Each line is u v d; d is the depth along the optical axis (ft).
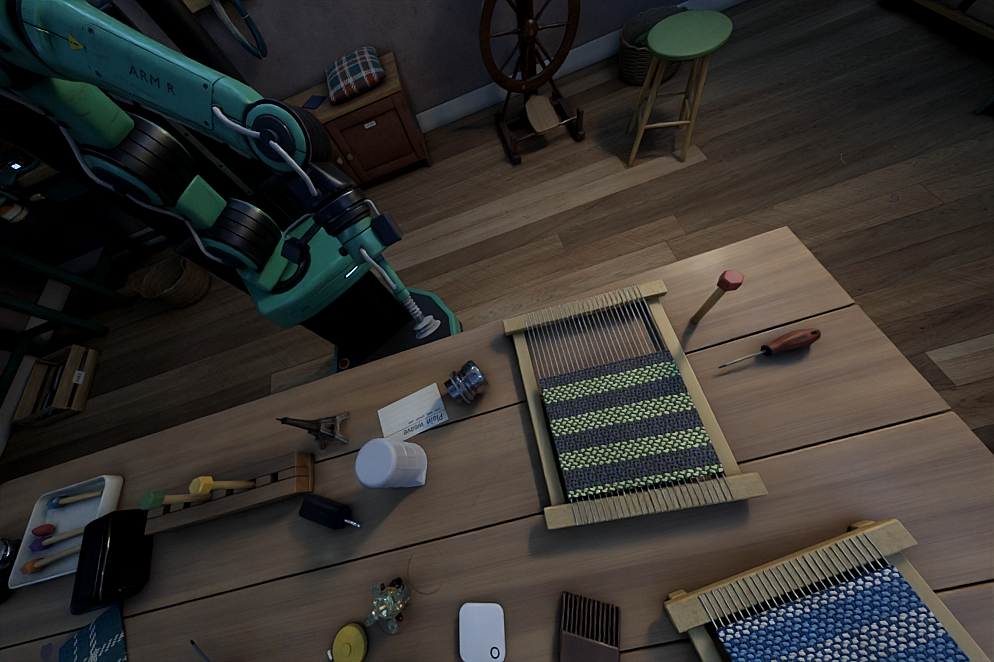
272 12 4.862
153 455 2.156
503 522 1.551
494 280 4.998
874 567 1.171
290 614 1.573
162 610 1.731
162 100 0.989
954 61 4.599
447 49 5.753
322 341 5.335
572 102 6.182
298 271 2.171
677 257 4.433
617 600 1.304
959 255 3.635
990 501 1.167
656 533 1.359
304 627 1.536
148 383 5.921
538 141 5.983
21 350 6.241
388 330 3.970
